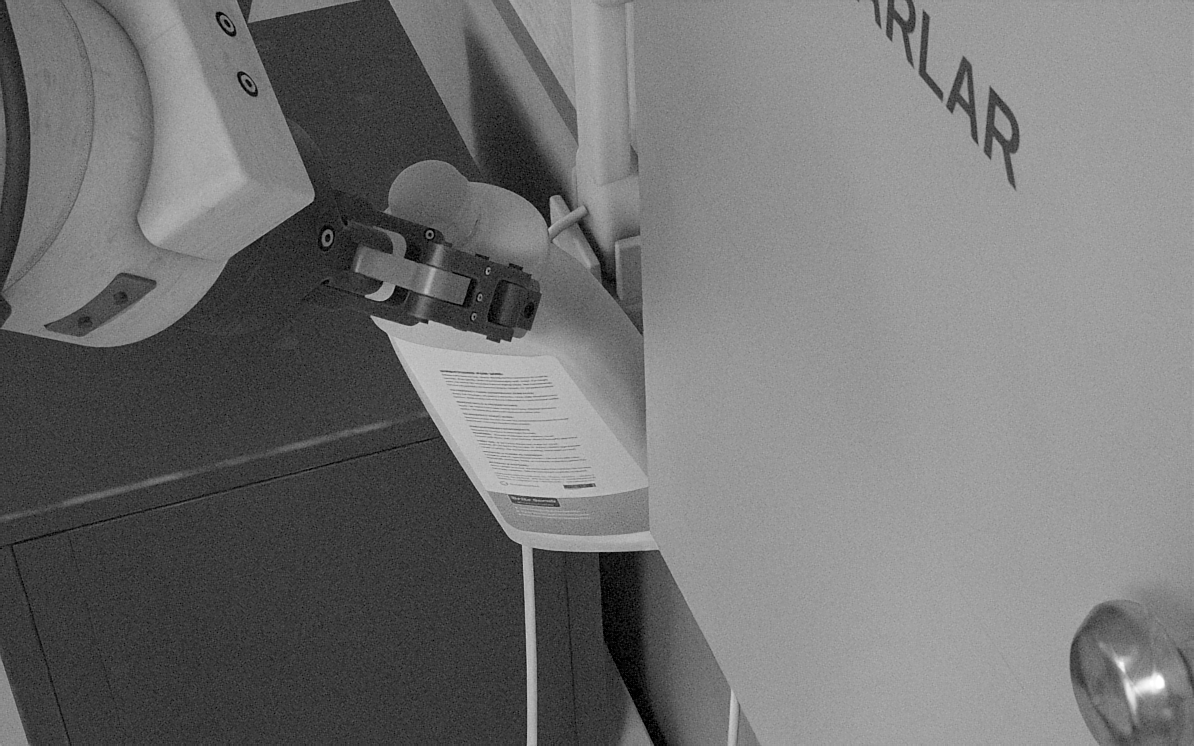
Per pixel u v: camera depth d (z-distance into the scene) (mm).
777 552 729
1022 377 508
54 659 1093
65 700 1113
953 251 529
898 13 524
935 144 523
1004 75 478
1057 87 456
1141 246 438
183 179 606
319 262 706
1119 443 469
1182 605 460
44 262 597
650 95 740
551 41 1185
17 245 585
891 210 560
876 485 621
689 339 767
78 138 586
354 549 1114
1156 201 428
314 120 1262
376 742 1209
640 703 1381
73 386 1096
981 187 504
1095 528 491
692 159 713
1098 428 477
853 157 576
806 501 686
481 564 1150
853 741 701
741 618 792
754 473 732
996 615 560
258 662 1141
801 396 665
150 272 630
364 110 1268
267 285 692
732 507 768
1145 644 420
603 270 981
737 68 647
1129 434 464
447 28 1437
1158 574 467
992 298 514
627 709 1323
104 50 604
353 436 1067
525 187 1332
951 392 551
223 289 679
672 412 813
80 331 641
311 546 1103
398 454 1084
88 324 634
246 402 1083
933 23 507
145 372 1102
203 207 605
